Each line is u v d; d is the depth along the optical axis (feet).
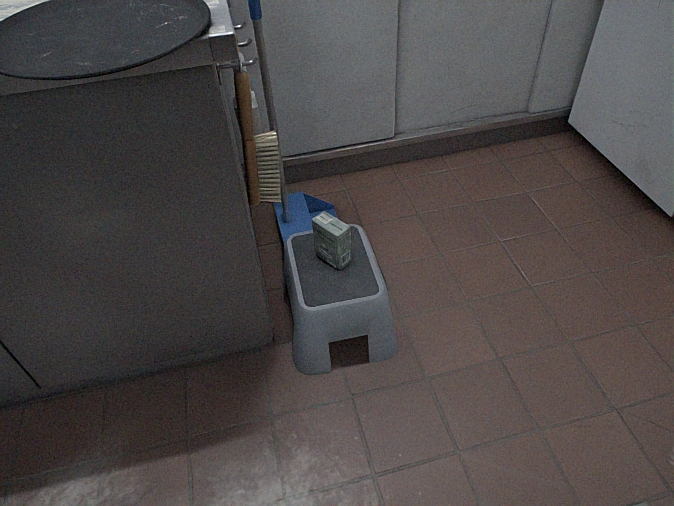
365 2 5.157
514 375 4.429
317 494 3.804
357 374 4.499
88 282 3.399
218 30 2.499
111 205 3.043
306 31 5.209
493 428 4.102
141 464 4.018
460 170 6.502
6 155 2.683
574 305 4.929
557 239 5.565
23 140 2.651
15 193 2.840
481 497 3.744
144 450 4.101
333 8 5.120
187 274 3.568
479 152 6.758
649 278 5.128
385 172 6.540
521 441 4.024
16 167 2.740
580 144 6.790
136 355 4.018
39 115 2.585
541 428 4.093
